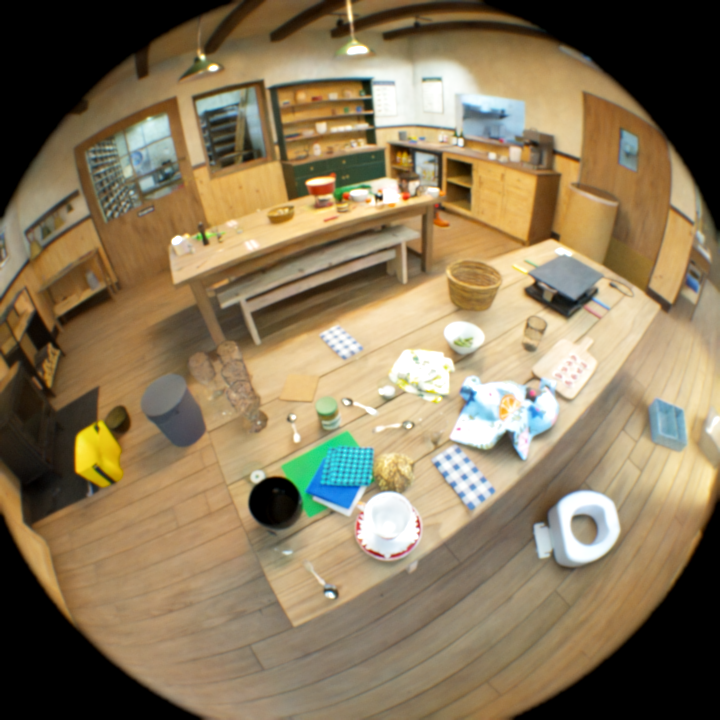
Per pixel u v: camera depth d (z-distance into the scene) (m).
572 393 0.914
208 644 0.985
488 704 0.678
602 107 1.766
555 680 0.651
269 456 0.886
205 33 1.556
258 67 2.688
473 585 1.155
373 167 4.033
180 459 1.732
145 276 3.621
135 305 3.154
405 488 0.777
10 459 1.169
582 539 1.188
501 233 3.516
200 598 1.158
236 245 2.003
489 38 2.170
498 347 1.118
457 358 1.096
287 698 0.808
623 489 1.308
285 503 0.767
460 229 3.678
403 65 3.461
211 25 1.352
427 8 1.469
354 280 2.940
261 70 2.739
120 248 3.195
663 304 2.338
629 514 1.196
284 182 3.968
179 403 1.602
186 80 1.301
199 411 1.828
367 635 1.046
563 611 0.956
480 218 3.606
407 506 0.644
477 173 3.264
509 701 0.651
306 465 0.855
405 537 0.690
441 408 0.956
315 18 1.757
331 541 0.705
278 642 1.026
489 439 0.847
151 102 2.298
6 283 1.742
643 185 1.954
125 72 1.491
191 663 0.885
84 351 2.660
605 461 1.455
